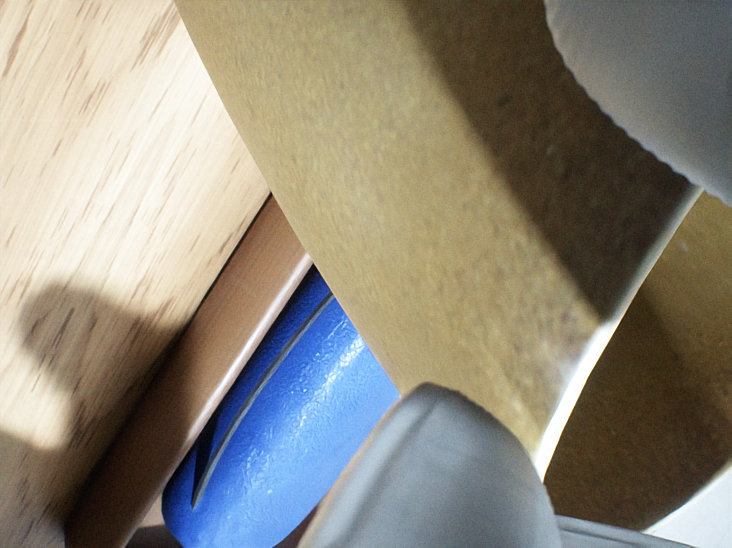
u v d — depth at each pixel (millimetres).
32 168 291
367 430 397
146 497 379
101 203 316
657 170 124
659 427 237
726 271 255
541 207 135
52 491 386
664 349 248
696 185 122
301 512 410
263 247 358
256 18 177
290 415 370
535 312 138
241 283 362
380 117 154
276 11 172
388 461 61
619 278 128
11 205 294
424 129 148
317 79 165
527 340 139
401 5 150
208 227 353
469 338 149
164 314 365
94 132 298
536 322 138
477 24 141
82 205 312
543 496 63
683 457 233
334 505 57
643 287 255
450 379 156
